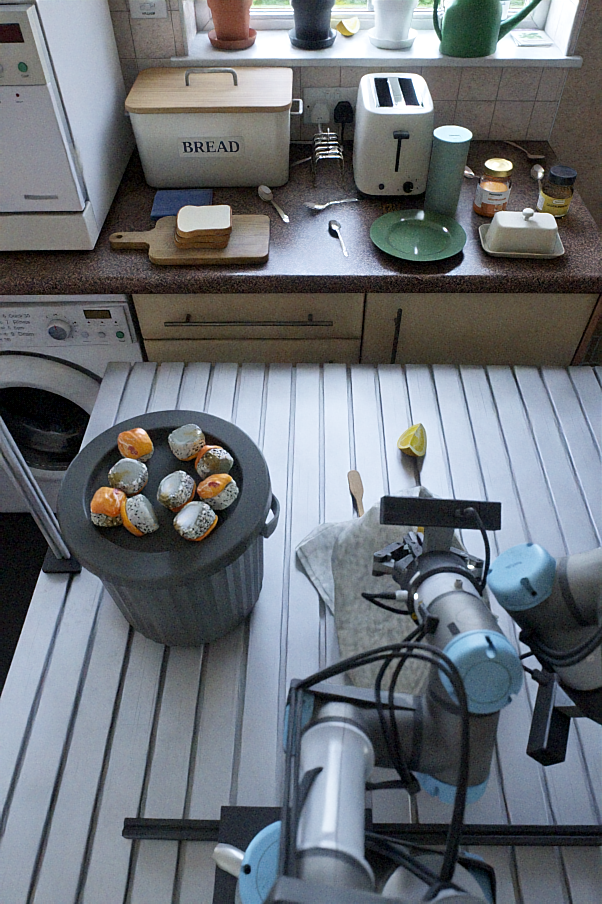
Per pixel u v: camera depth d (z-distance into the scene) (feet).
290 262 4.194
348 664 1.671
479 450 3.715
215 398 4.009
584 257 4.224
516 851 2.394
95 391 4.884
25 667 2.876
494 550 3.315
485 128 5.325
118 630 2.993
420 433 3.685
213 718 2.727
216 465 2.494
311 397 4.010
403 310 4.395
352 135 5.378
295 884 1.128
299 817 1.348
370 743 1.650
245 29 4.954
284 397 4.011
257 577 2.852
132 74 5.007
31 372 4.682
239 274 4.107
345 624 2.824
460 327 4.508
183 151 4.633
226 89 4.575
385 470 3.671
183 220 4.198
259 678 2.841
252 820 2.395
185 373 4.221
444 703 1.672
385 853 1.613
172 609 2.540
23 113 3.566
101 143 4.386
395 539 2.594
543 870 2.352
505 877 2.339
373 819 2.471
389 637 2.886
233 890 2.248
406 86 4.741
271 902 1.107
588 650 1.549
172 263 4.163
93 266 4.180
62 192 3.935
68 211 4.076
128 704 2.767
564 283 4.100
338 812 1.384
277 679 2.838
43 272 4.140
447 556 2.067
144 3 4.600
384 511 2.110
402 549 2.381
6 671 5.416
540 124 5.295
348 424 3.857
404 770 1.676
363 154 4.514
